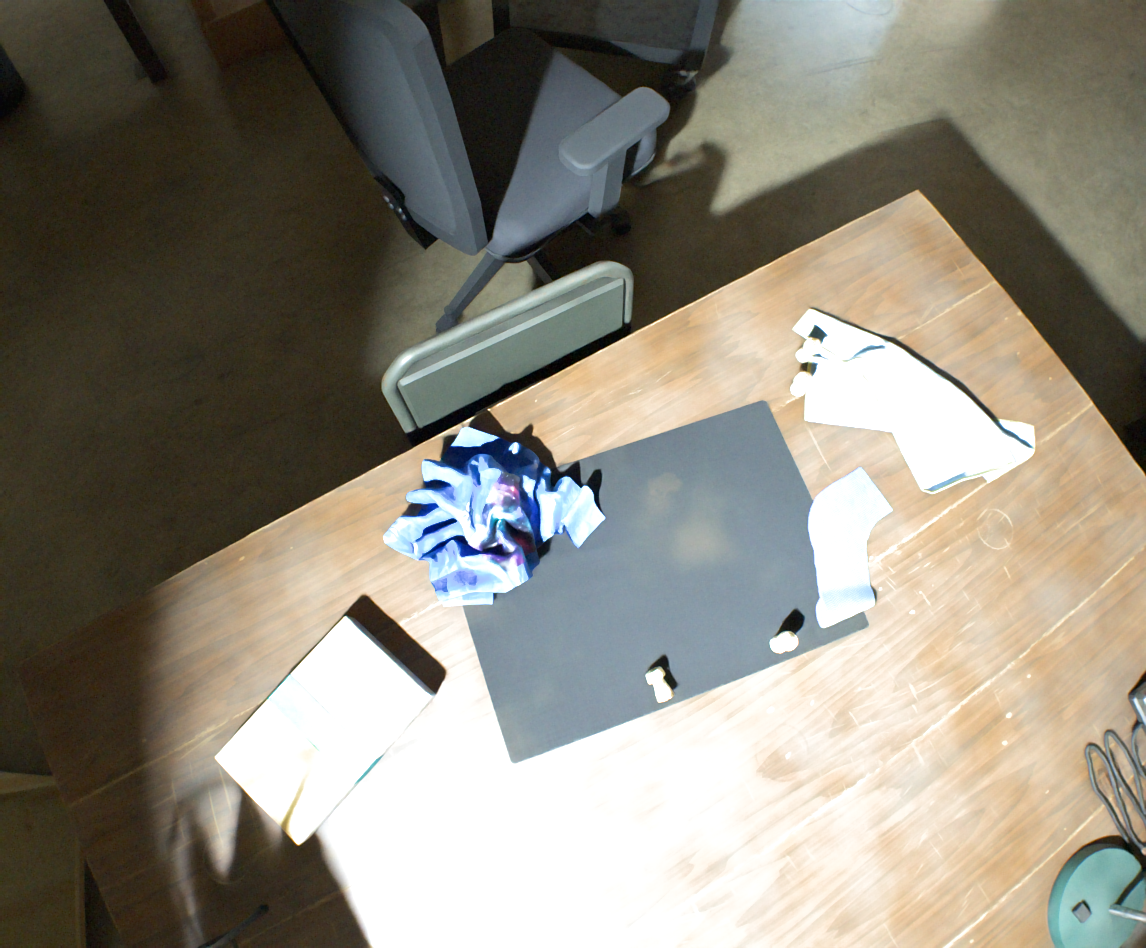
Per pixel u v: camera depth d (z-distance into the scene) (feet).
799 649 2.721
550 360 3.341
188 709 2.591
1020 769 2.588
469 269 6.193
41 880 4.022
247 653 2.667
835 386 3.072
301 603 2.735
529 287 6.150
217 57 6.774
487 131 4.554
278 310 6.018
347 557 2.799
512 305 2.939
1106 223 6.654
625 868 2.462
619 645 2.710
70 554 5.286
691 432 3.000
